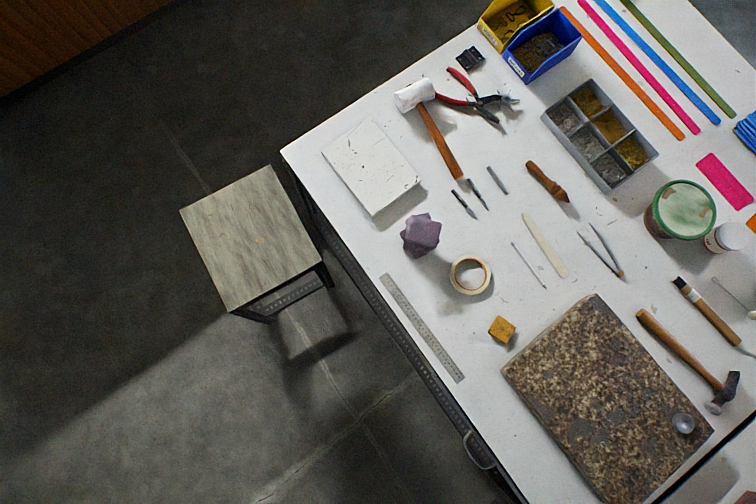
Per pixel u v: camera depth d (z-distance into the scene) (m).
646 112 1.207
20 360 1.773
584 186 1.159
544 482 1.005
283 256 1.351
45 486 1.677
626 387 1.009
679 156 1.181
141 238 1.887
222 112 2.017
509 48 1.206
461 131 1.186
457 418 1.592
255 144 1.987
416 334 1.071
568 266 1.113
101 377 1.764
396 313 1.081
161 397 1.752
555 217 1.140
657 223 1.085
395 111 1.196
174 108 2.018
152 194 1.929
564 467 1.013
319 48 2.095
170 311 1.824
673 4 1.282
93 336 1.798
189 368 1.777
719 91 1.224
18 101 2.012
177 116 2.009
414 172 1.138
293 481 1.695
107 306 1.824
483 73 1.224
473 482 1.705
